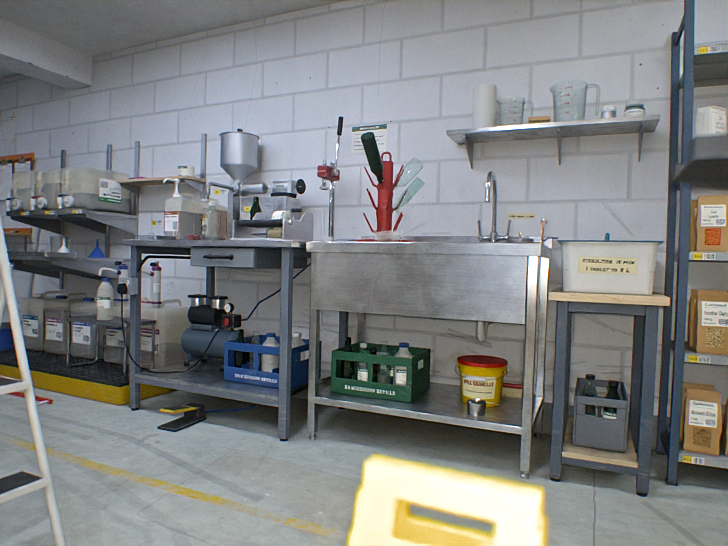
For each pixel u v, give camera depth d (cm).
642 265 179.8
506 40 249.4
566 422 233.5
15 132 410.7
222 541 144.0
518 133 234.6
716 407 185.7
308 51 295.6
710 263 215.6
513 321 192.0
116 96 361.2
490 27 252.5
